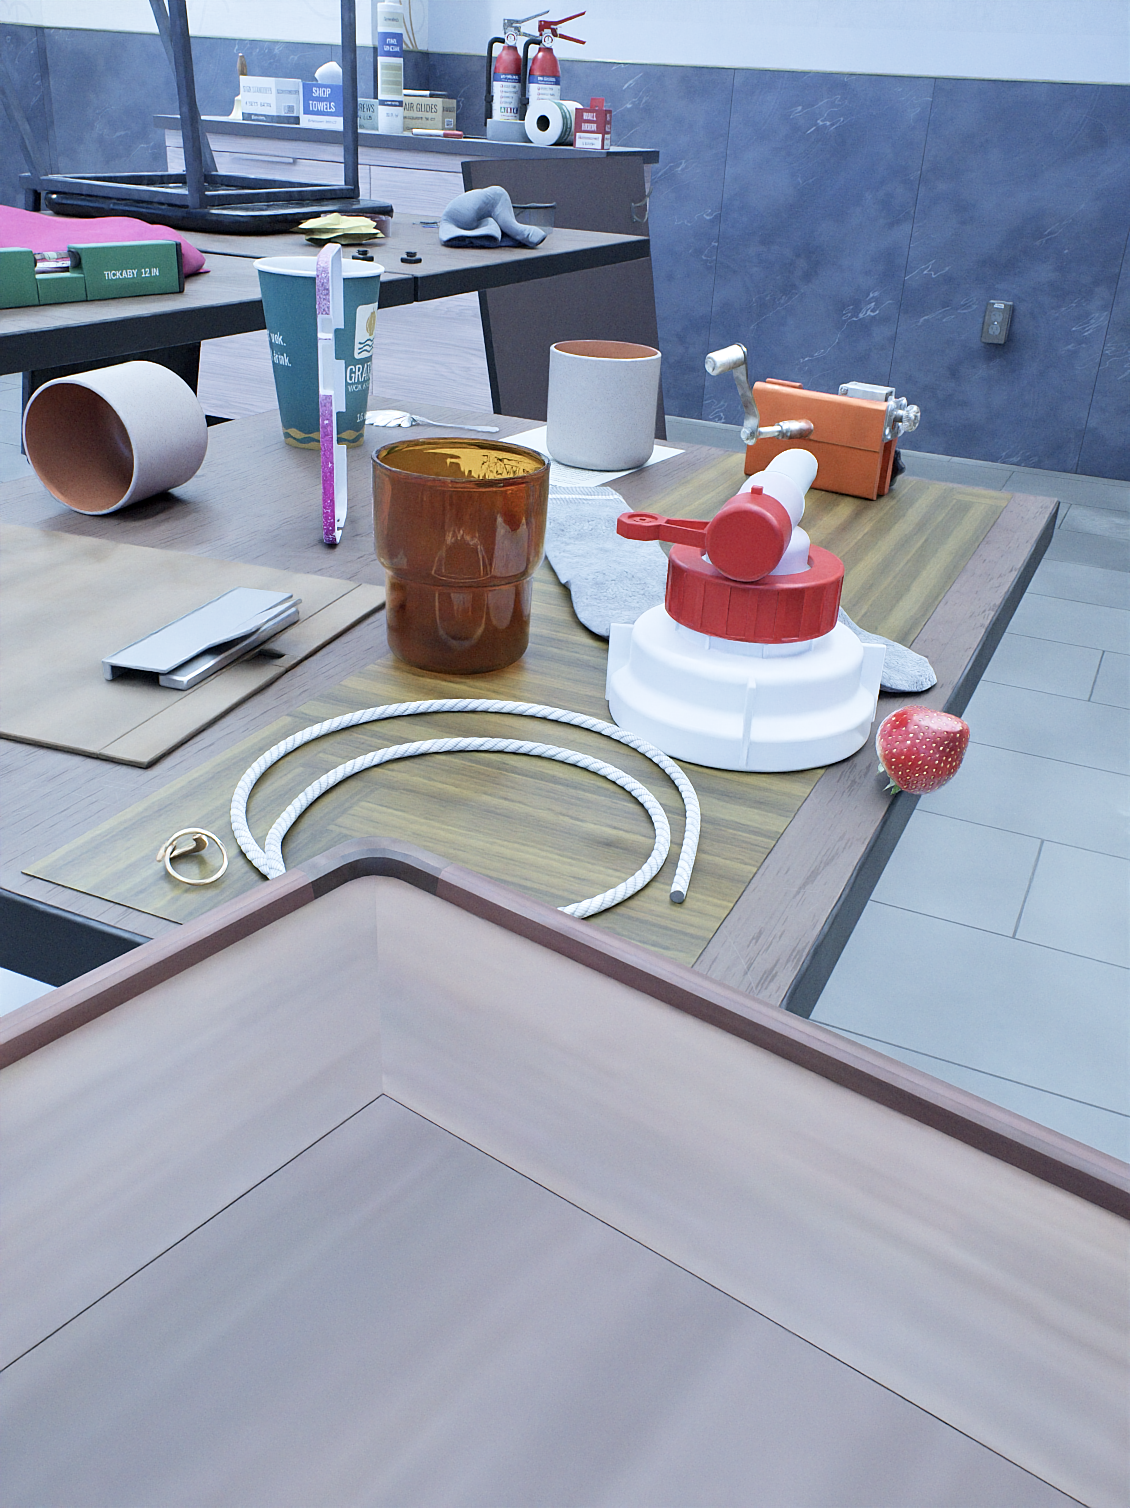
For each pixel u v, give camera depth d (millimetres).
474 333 3585
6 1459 172
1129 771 2291
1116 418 4128
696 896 464
